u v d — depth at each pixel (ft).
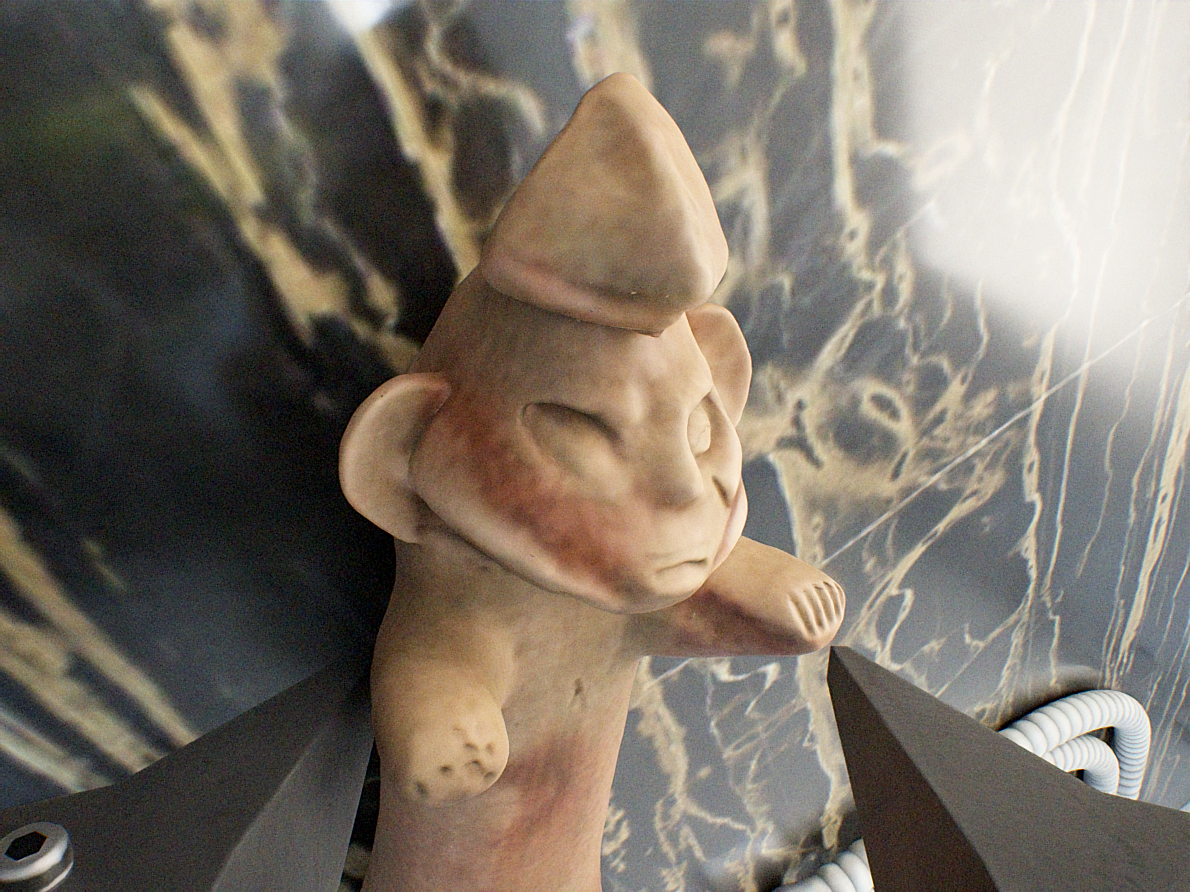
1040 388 0.761
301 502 0.438
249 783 0.295
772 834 0.964
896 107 0.507
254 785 0.294
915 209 0.560
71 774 0.450
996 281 0.646
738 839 0.924
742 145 0.464
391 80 0.357
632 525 0.314
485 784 0.330
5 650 0.398
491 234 0.303
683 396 0.321
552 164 0.292
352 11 0.337
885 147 0.519
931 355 0.652
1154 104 0.634
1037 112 0.573
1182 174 0.702
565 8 0.379
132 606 0.419
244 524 0.428
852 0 0.453
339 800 0.357
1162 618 1.304
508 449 0.320
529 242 0.289
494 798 0.450
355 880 0.620
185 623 0.439
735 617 0.415
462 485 0.328
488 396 0.329
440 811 0.452
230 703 0.480
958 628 0.936
